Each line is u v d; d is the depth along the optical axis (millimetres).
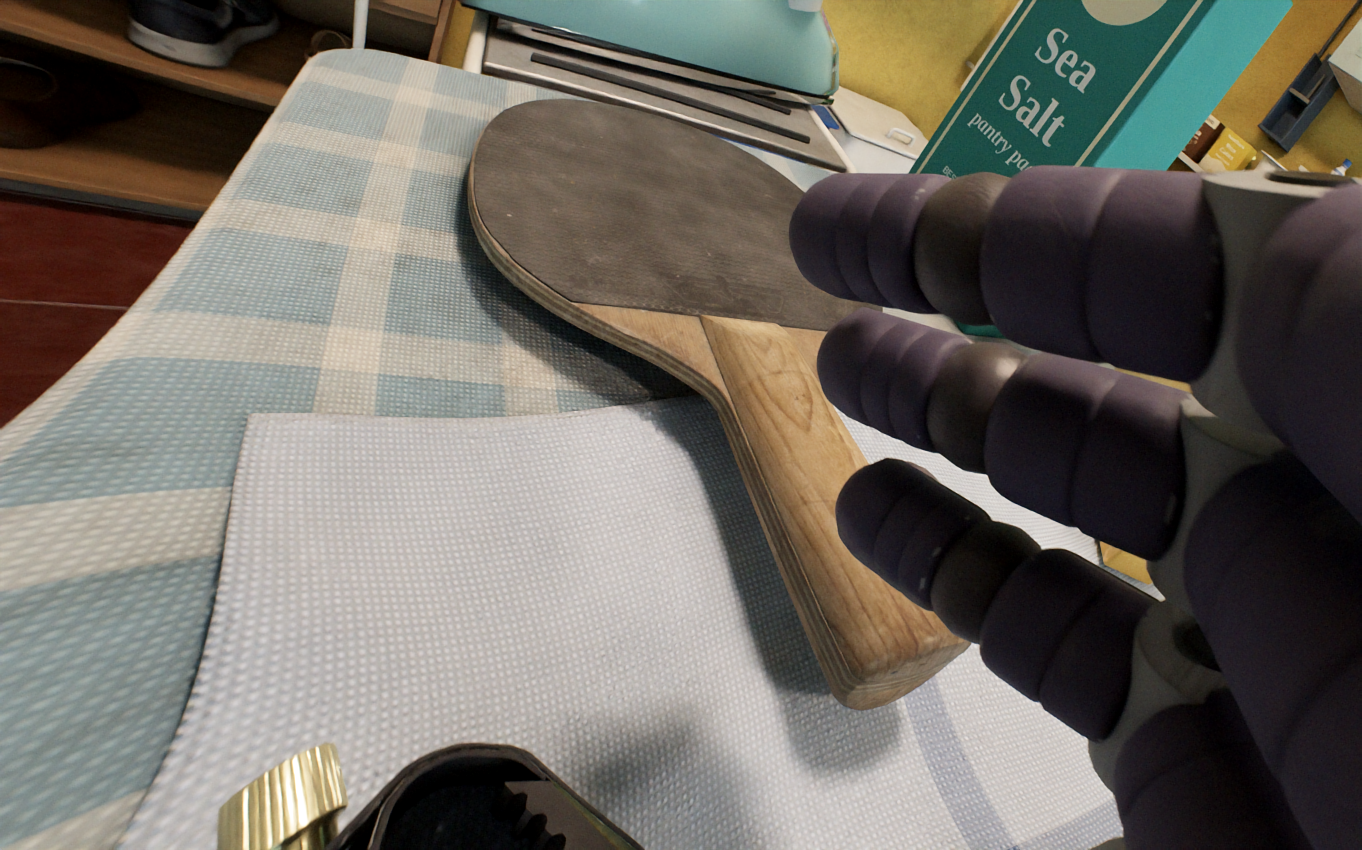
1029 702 161
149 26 815
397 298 145
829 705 131
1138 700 55
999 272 54
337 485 104
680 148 268
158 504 88
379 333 135
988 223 55
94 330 795
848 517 85
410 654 91
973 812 127
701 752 107
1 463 86
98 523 84
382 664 87
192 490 91
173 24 818
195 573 84
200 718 74
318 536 95
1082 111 263
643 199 216
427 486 117
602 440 152
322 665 82
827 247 70
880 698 121
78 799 69
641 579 131
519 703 97
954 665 158
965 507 81
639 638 121
